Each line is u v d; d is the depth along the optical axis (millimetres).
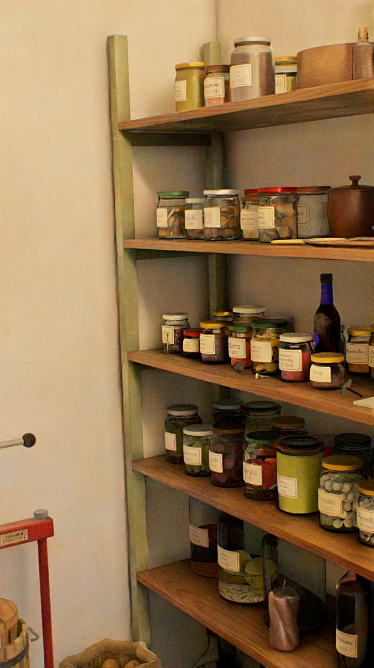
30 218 2299
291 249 1803
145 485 2572
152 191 2484
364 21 2064
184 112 2073
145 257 2434
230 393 2669
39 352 2351
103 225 2414
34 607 2421
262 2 2360
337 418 2283
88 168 2373
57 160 2323
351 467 1877
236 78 1990
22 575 2392
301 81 1819
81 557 2483
